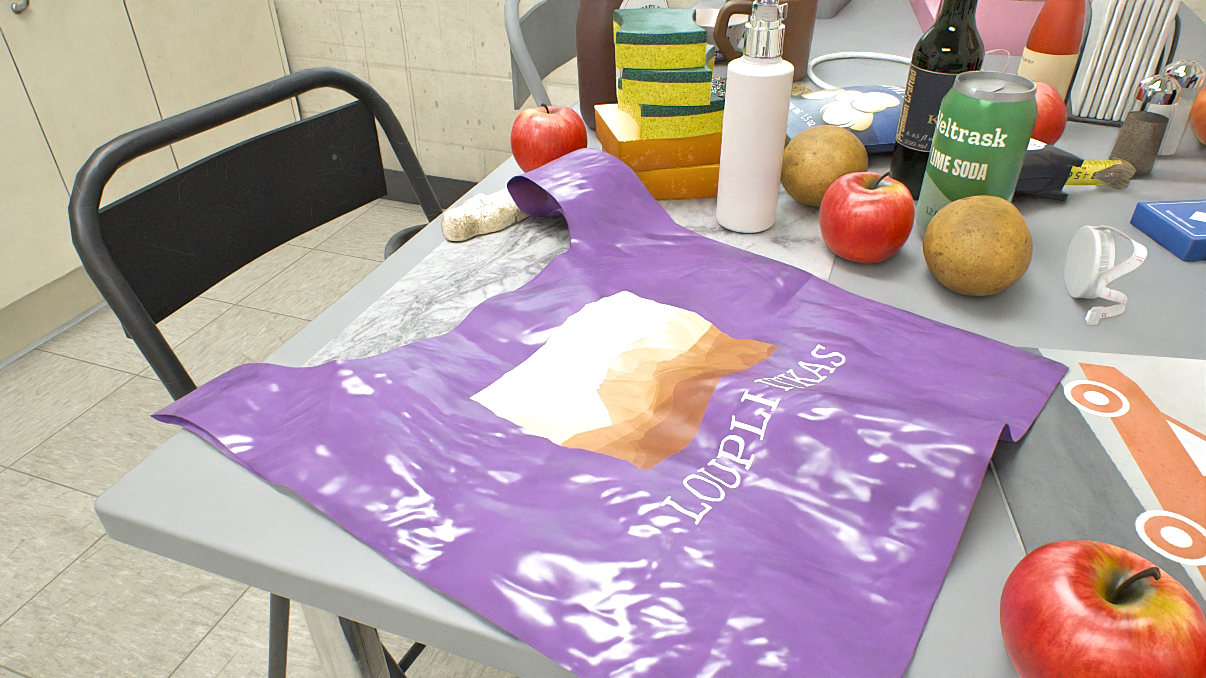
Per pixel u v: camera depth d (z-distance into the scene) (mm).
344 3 2160
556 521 382
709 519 374
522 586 351
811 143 646
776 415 420
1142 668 275
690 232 633
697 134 660
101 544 1347
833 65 1039
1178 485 408
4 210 1637
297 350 518
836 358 487
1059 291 574
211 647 1185
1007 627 313
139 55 1857
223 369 1751
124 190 1888
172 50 1938
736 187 622
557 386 470
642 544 364
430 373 471
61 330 1874
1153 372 486
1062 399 465
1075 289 560
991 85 579
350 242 2237
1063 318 545
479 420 449
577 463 411
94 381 1717
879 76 999
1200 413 455
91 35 1739
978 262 527
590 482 398
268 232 874
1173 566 366
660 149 665
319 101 2362
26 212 1680
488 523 390
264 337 1852
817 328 513
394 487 400
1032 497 402
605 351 499
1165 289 576
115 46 1797
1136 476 414
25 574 1296
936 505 377
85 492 1446
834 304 545
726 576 348
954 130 580
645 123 649
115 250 706
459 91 2185
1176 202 651
